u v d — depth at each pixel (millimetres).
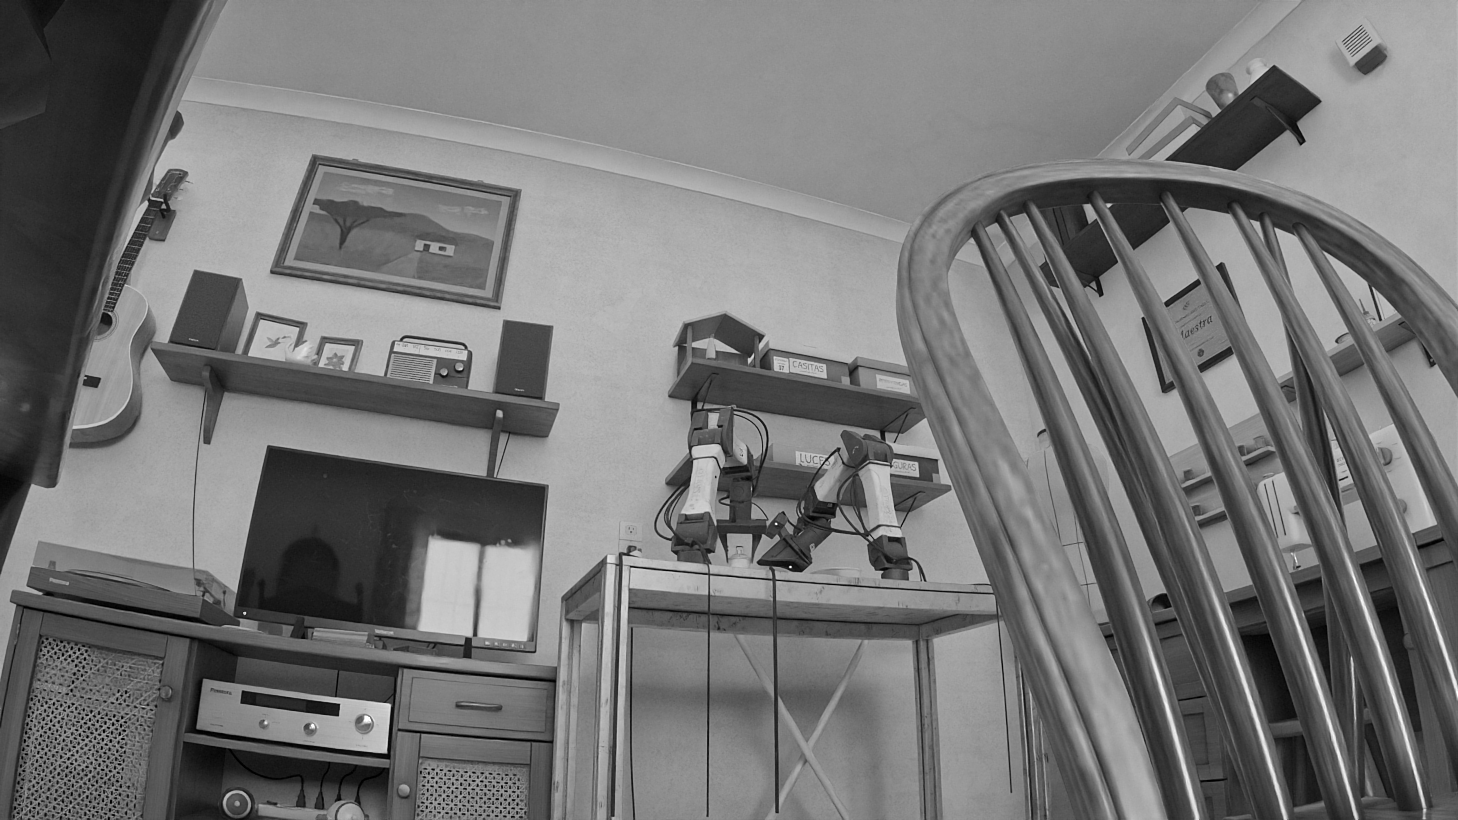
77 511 1695
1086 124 2538
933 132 2638
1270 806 242
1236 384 2066
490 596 1766
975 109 2520
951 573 2574
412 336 2115
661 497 2327
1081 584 2124
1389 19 1564
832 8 2163
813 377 2425
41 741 1150
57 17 99
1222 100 2024
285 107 2405
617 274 2600
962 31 2212
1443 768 960
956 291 3156
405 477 1808
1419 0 1468
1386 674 262
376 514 1746
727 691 2148
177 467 1849
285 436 1998
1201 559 311
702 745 2058
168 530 1778
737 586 1290
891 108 2541
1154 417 2377
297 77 2330
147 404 1878
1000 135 2628
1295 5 1867
